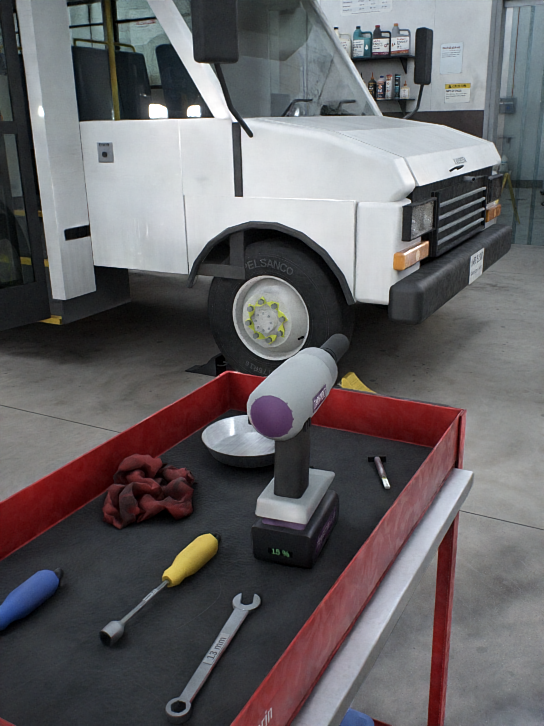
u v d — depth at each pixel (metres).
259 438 1.137
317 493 0.838
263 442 1.122
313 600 0.775
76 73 5.020
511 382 3.618
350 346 4.250
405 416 1.135
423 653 1.804
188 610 0.763
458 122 7.112
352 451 1.119
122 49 8.722
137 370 3.921
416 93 7.223
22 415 3.346
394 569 0.842
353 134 3.255
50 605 0.776
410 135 3.759
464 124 7.091
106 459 1.011
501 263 6.531
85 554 0.867
